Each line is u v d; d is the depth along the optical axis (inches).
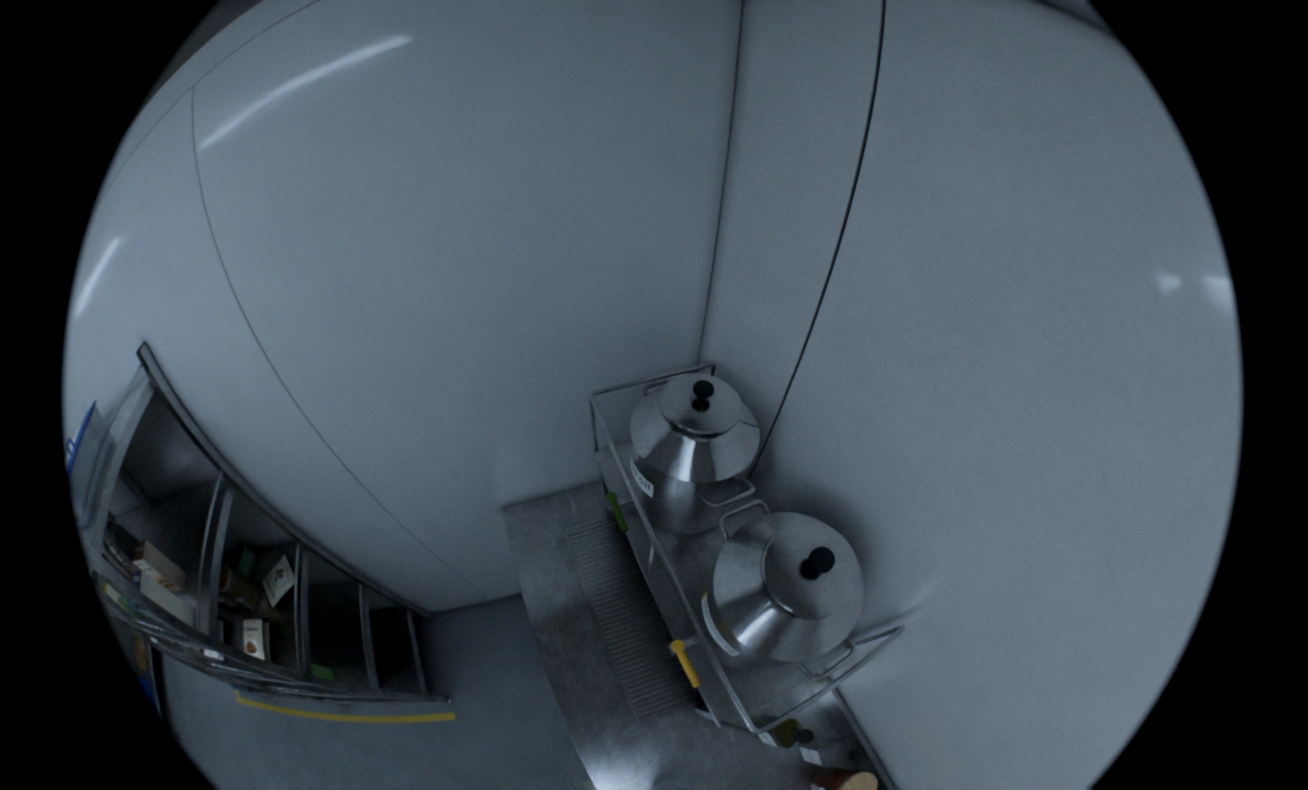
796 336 22.80
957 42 5.63
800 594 14.37
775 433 27.82
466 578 51.62
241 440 18.97
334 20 5.88
